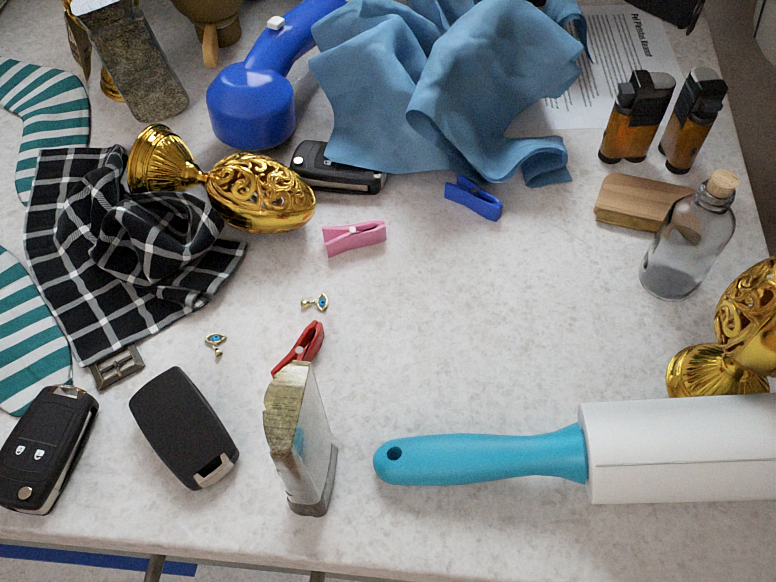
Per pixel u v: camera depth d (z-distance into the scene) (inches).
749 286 12.77
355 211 19.58
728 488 12.93
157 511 14.78
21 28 25.03
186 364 16.84
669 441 13.01
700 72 18.29
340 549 14.23
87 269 18.38
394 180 20.24
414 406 16.04
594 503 13.71
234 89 19.19
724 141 20.80
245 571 38.56
